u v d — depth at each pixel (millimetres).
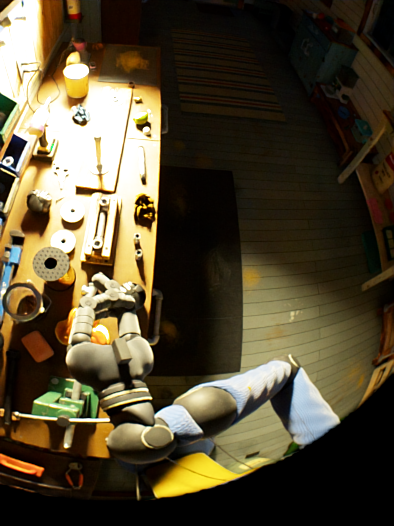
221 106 2633
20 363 601
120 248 868
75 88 1313
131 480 557
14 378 564
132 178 1051
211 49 3369
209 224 1825
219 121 2500
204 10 4269
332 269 1482
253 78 2973
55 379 565
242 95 2756
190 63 3127
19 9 909
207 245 1722
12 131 736
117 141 1147
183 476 375
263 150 2264
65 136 1192
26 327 683
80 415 456
